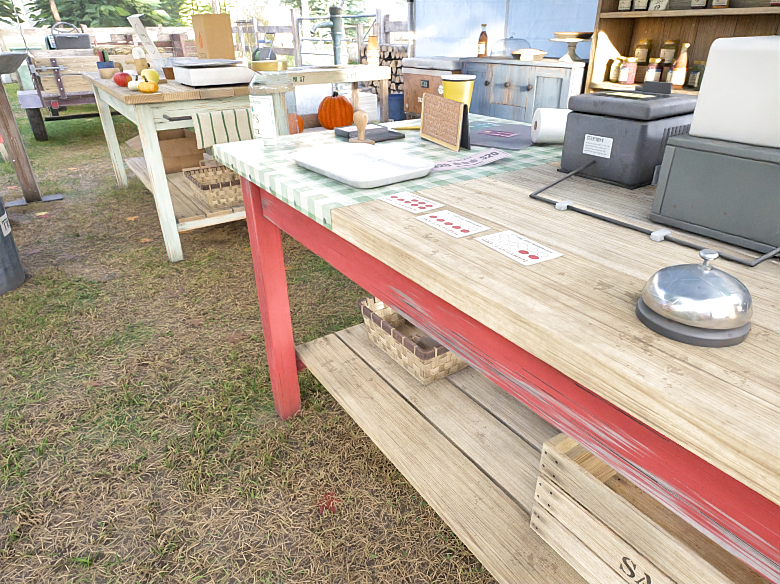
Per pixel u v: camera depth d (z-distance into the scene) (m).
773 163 0.521
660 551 0.667
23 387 1.582
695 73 2.432
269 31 11.118
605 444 0.489
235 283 2.213
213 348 1.767
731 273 0.516
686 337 0.402
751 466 0.314
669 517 0.898
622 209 0.699
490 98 3.322
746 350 0.395
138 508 1.172
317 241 0.942
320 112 3.996
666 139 0.779
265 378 1.603
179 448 1.329
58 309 2.017
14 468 1.277
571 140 0.845
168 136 3.378
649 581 0.695
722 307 0.389
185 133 3.410
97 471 1.272
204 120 2.167
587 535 0.775
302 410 1.451
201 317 1.950
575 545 0.804
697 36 2.574
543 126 1.036
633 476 0.471
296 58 10.283
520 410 1.166
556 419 0.536
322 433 1.369
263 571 1.035
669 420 0.354
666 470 0.439
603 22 2.682
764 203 0.536
